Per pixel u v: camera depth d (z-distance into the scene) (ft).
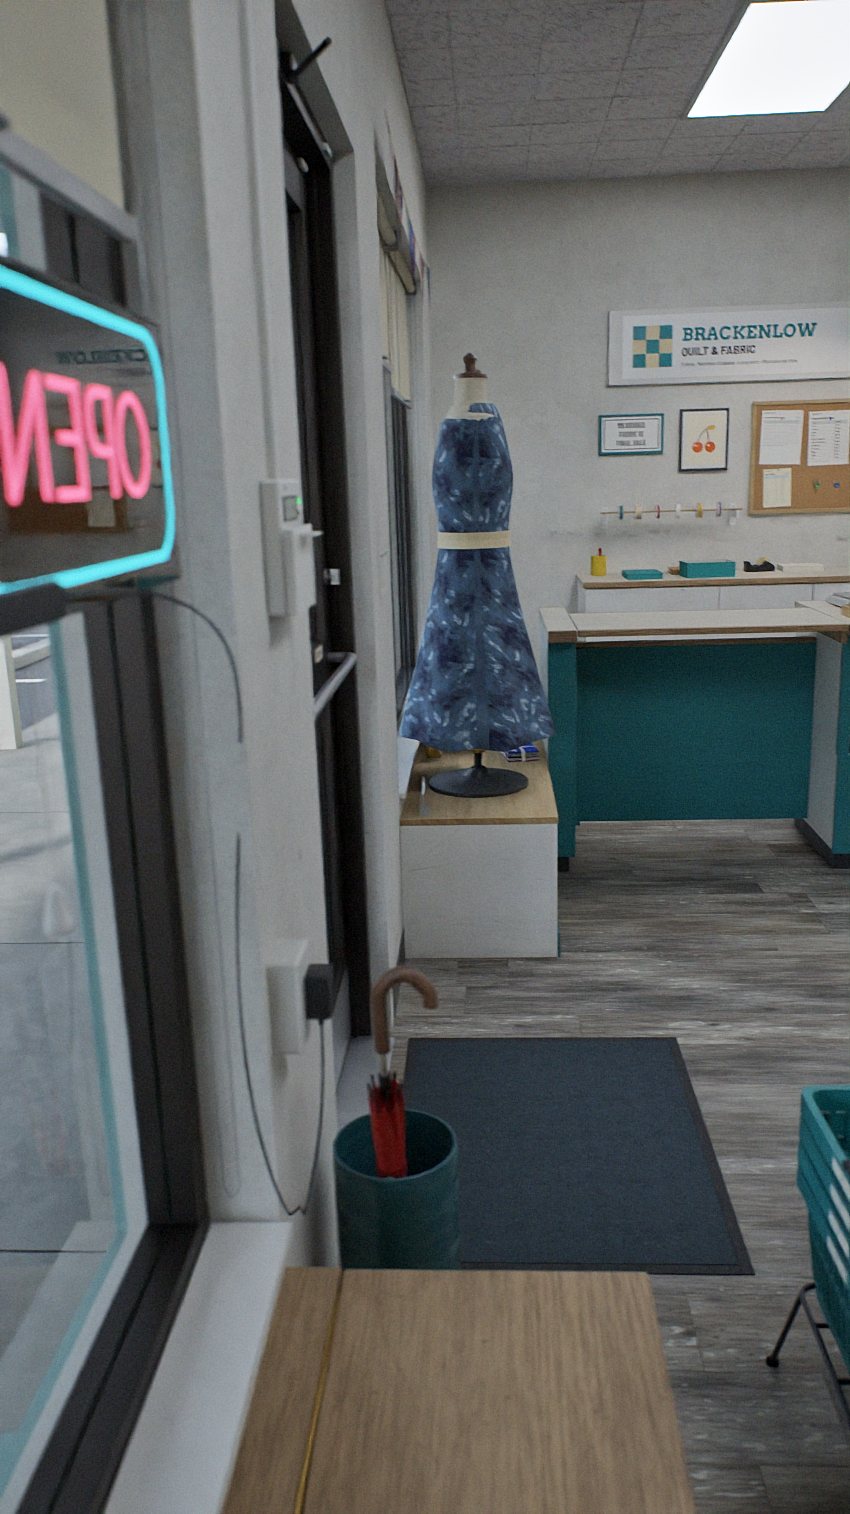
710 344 18.475
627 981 10.719
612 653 13.859
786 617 13.178
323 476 8.609
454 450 10.891
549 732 11.662
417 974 4.844
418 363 16.953
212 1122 4.652
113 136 3.536
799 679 13.820
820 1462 5.490
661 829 15.206
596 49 12.504
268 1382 4.186
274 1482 3.767
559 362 18.734
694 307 18.353
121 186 3.606
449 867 11.127
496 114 14.656
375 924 9.693
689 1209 7.375
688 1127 8.292
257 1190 4.720
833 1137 5.231
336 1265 6.360
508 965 11.149
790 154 16.978
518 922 11.232
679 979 10.726
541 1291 4.608
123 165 3.772
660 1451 3.840
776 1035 9.615
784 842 14.526
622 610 18.129
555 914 11.191
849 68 13.273
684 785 14.223
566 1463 3.805
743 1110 8.511
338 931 9.238
